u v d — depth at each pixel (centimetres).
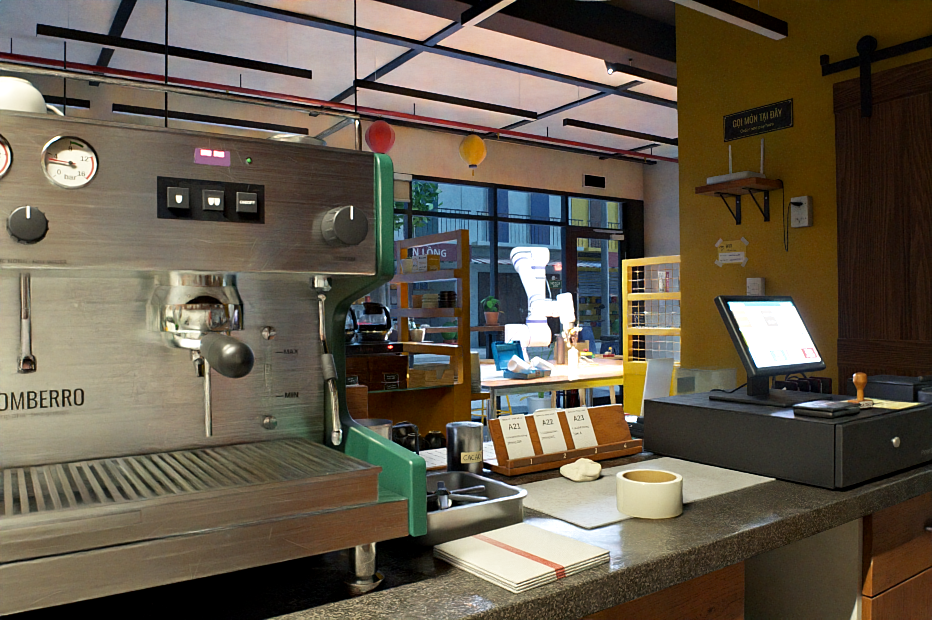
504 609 70.0
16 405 72.6
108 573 57.7
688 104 333.5
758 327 136.0
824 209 278.8
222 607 69.9
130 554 58.7
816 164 281.2
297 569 80.5
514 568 76.6
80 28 431.1
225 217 69.6
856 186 263.3
